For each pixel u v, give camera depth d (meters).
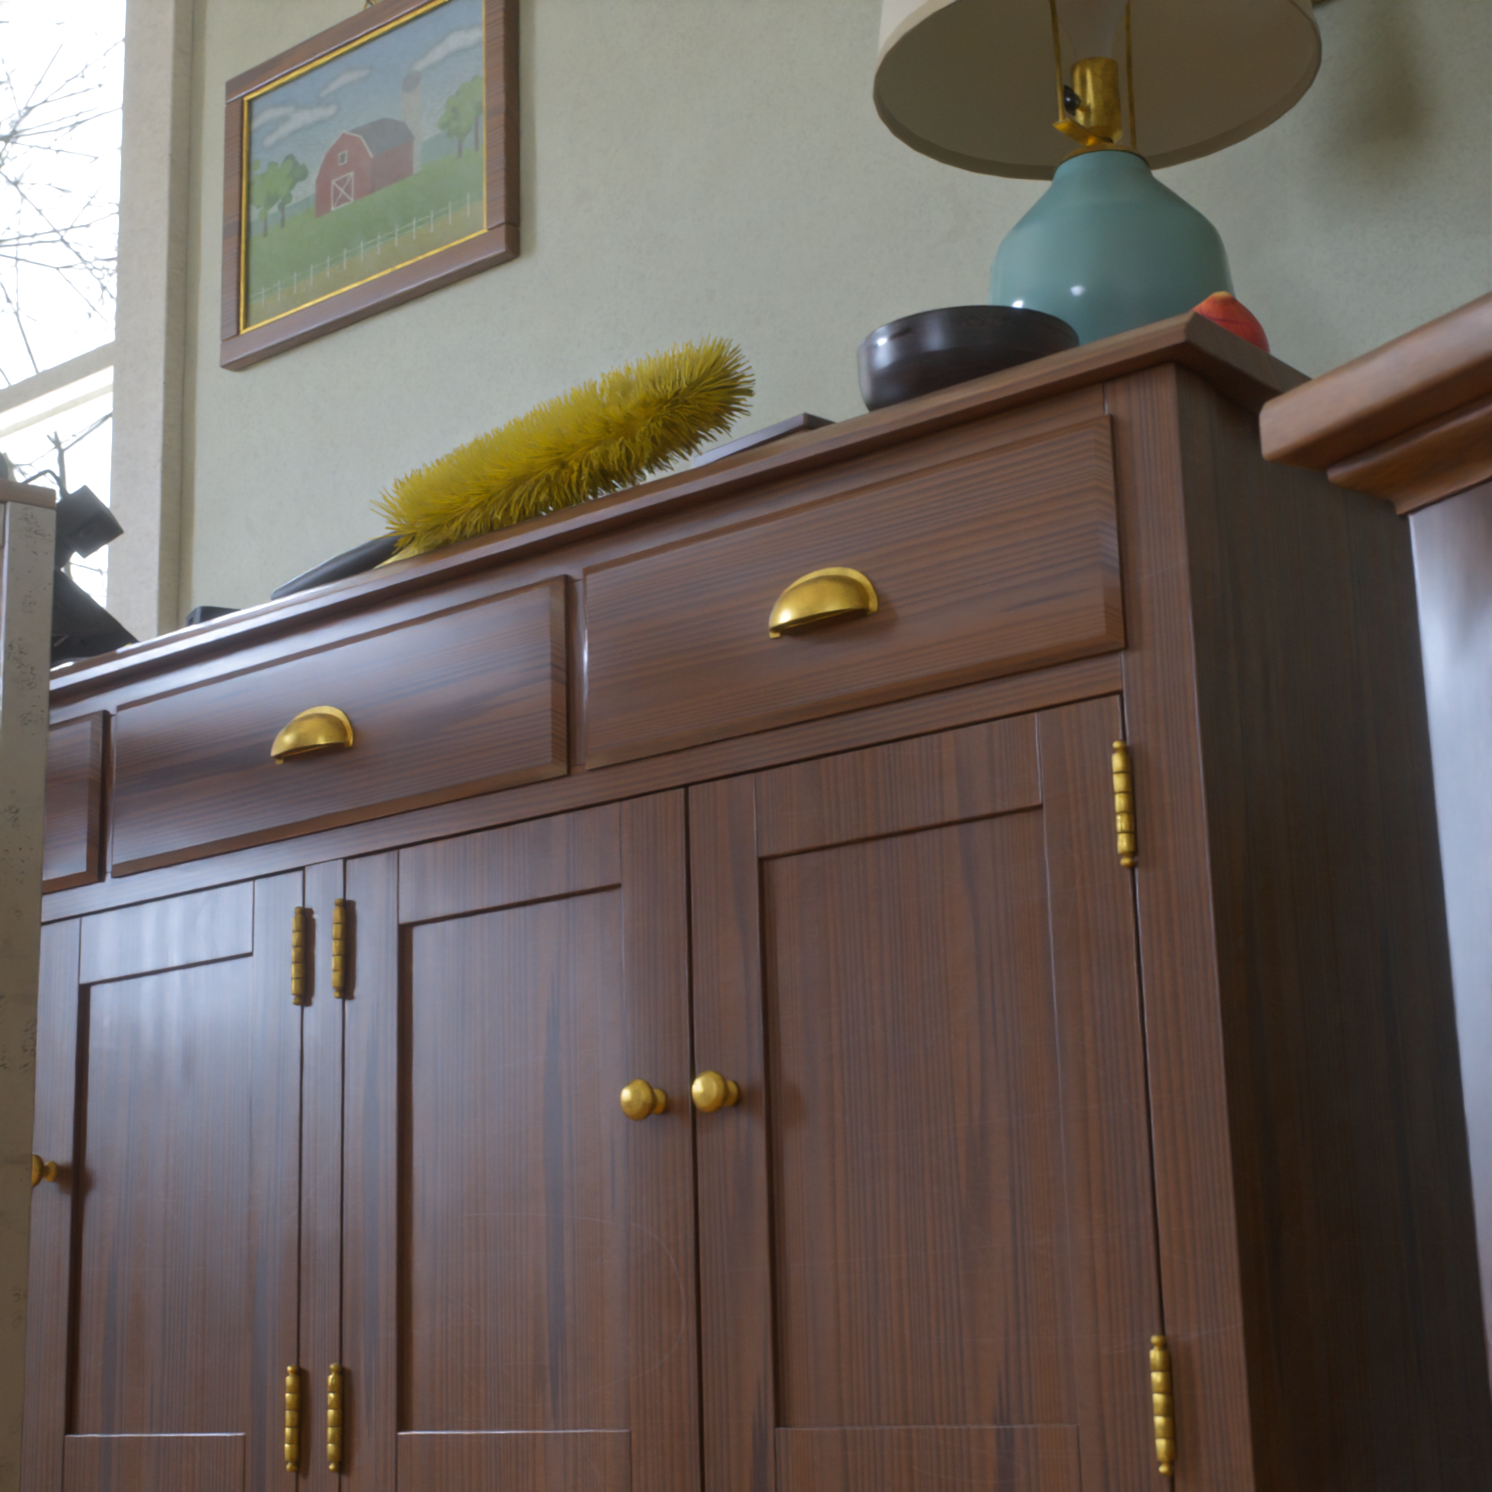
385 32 2.838
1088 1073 1.491
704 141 2.512
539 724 1.816
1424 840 1.711
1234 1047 1.448
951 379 1.671
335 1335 1.860
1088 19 1.910
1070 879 1.522
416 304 2.751
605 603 1.794
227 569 2.885
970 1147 1.544
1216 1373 1.408
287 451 2.851
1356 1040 1.584
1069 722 1.540
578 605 1.825
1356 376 1.335
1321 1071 1.541
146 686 2.135
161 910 2.073
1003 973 1.549
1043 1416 1.481
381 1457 1.810
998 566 1.581
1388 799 1.679
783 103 2.452
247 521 2.877
